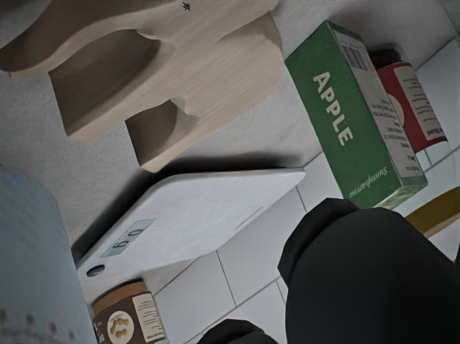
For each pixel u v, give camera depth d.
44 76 0.270
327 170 0.597
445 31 0.476
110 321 0.653
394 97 0.414
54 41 0.213
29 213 0.324
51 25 0.214
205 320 0.740
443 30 0.471
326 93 0.358
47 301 0.305
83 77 0.259
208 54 0.251
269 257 0.659
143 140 0.321
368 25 0.394
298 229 0.052
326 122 0.359
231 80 0.283
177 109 0.304
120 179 0.415
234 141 0.459
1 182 0.310
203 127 0.314
